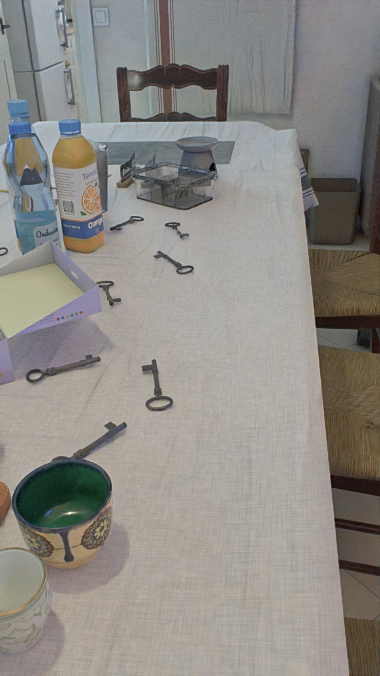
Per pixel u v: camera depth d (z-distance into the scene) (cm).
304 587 54.6
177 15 295.9
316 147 326.4
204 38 299.2
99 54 317.0
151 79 247.8
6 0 426.4
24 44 439.8
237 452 72.5
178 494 67.9
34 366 92.0
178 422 79.0
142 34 309.4
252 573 57.3
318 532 59.7
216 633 52.7
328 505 62.5
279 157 183.7
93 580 58.7
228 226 139.5
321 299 171.9
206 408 81.1
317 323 172.0
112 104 329.0
